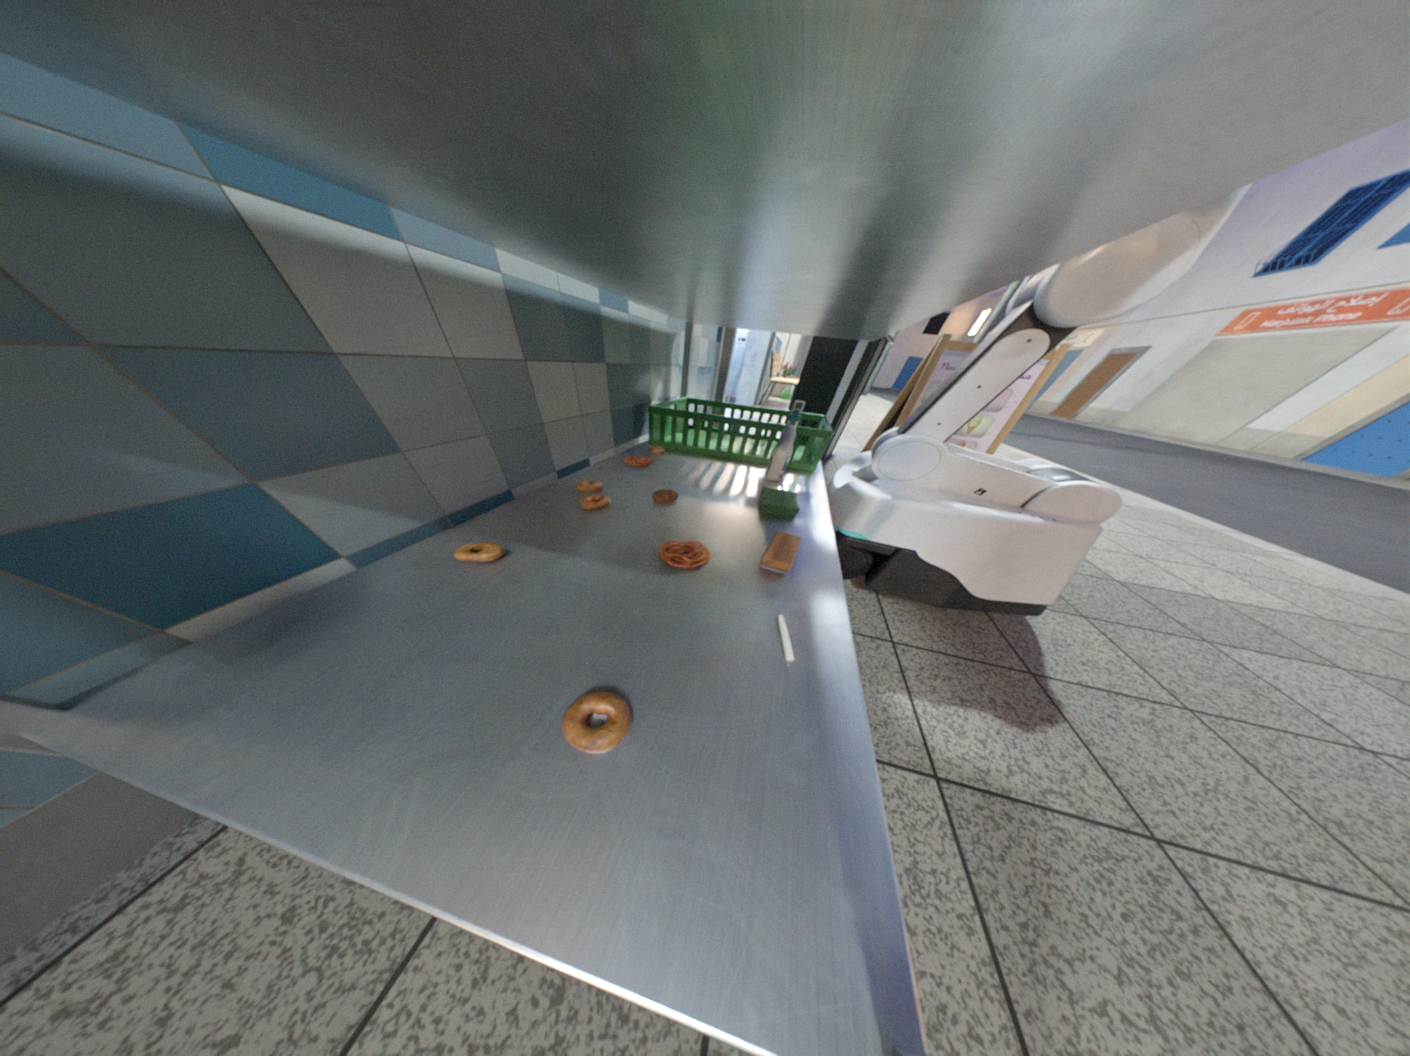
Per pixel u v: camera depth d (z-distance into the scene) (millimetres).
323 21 131
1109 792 473
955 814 429
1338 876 411
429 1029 261
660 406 1028
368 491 412
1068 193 187
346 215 317
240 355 285
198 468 284
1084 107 131
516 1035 263
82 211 209
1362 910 384
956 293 411
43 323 209
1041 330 532
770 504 659
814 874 198
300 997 268
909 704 569
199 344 264
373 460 406
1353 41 99
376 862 184
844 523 720
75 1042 243
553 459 737
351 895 318
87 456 236
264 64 158
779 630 378
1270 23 97
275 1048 248
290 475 340
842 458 2180
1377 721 640
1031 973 317
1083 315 479
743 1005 155
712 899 184
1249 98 120
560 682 292
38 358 211
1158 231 409
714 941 171
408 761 228
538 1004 276
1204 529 1608
